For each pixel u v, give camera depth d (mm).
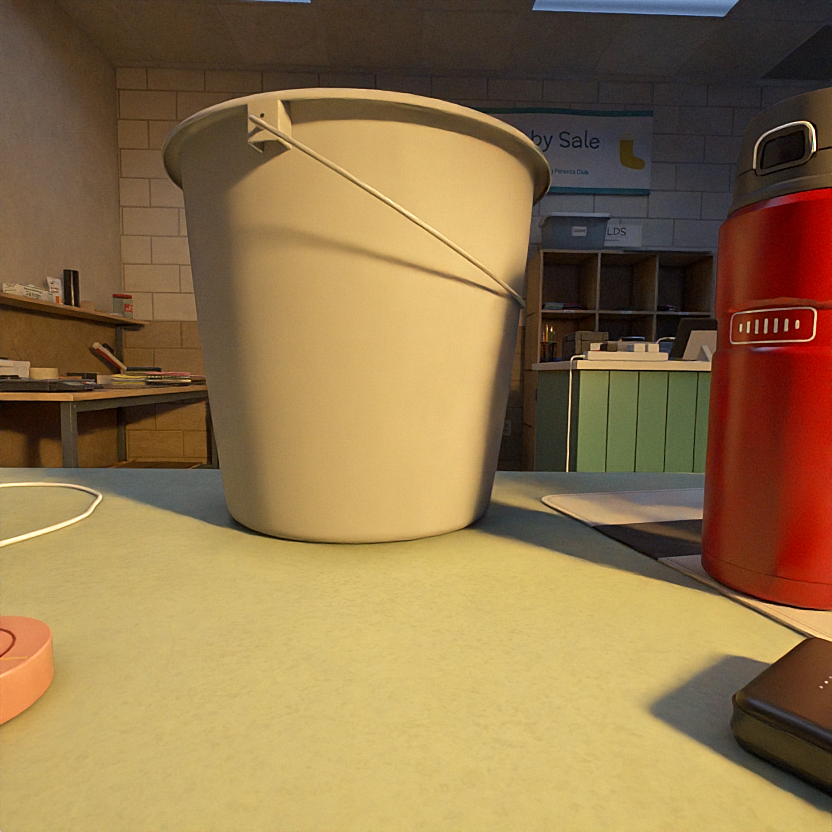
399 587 279
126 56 3635
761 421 258
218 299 340
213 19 3241
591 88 3868
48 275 3069
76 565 304
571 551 340
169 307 3900
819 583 249
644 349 1954
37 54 2957
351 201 301
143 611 247
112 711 175
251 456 348
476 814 136
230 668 201
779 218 249
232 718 172
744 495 266
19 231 2832
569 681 195
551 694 187
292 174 301
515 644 222
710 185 3947
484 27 3282
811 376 244
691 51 3496
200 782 145
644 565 317
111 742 160
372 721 171
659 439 1964
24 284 2874
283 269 311
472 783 146
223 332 342
